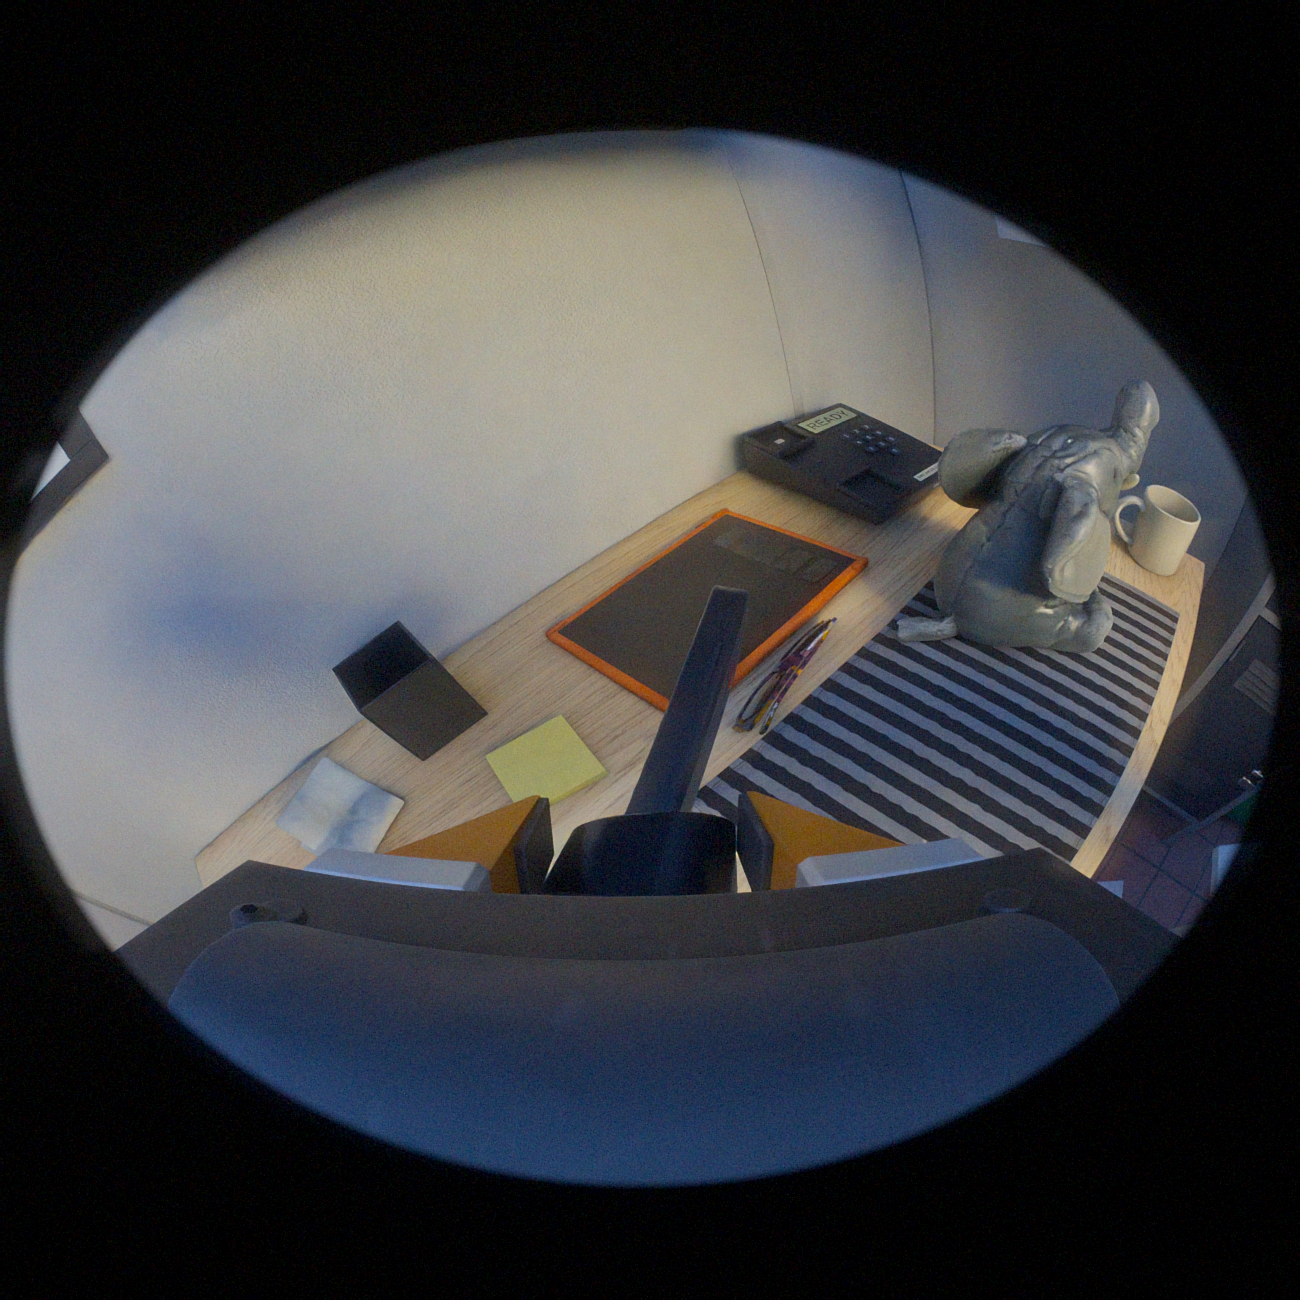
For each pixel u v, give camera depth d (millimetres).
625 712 478
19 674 241
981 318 692
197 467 303
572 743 457
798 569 532
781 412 690
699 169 354
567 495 564
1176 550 384
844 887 60
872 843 90
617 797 424
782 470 620
